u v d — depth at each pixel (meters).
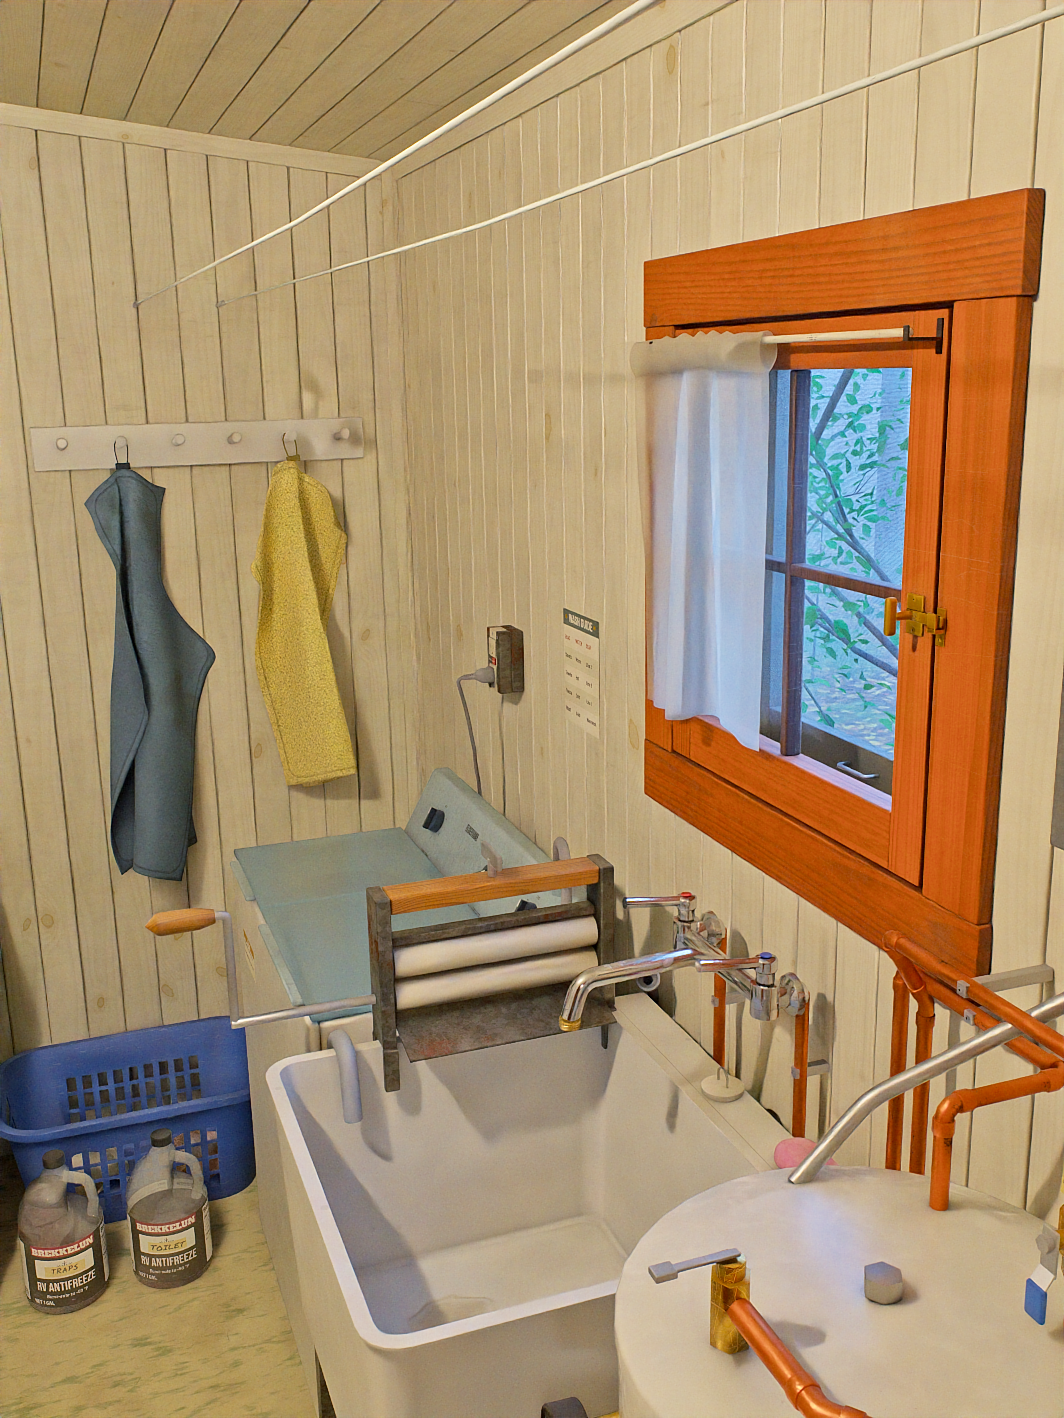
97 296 2.797
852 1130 1.190
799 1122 1.597
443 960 1.802
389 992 1.778
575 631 2.210
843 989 1.548
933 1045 1.393
